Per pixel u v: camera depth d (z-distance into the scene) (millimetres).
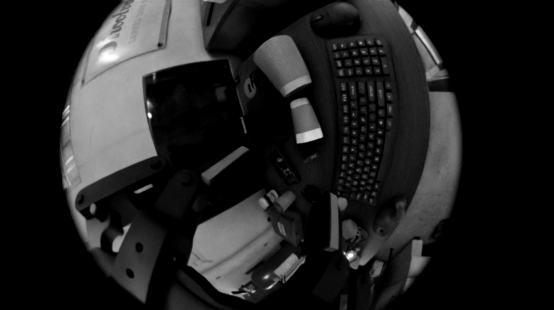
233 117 282
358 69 125
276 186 492
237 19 221
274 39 158
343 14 77
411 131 91
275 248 587
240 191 302
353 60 124
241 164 68
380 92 113
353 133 178
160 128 187
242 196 306
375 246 172
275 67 186
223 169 52
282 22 266
